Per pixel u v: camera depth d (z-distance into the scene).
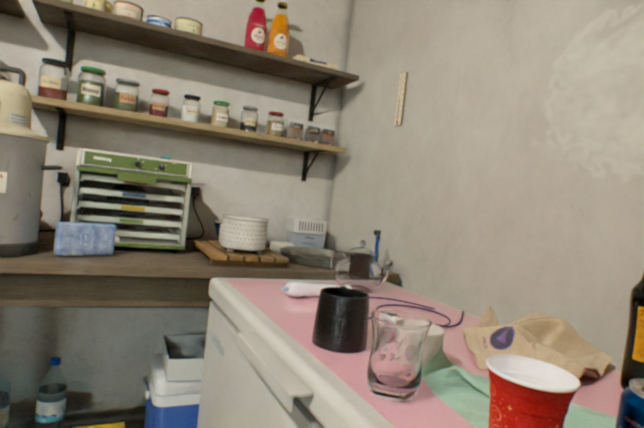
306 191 2.117
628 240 0.933
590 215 1.011
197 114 1.740
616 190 0.964
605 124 0.999
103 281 1.231
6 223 1.099
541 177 1.135
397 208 1.678
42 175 1.196
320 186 2.147
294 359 0.689
